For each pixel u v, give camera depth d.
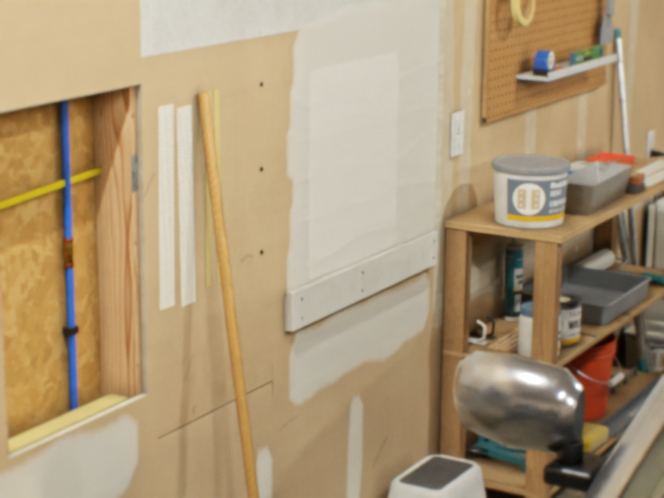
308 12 3.446
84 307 3.078
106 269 3.085
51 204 2.952
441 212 4.140
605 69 4.955
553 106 4.693
